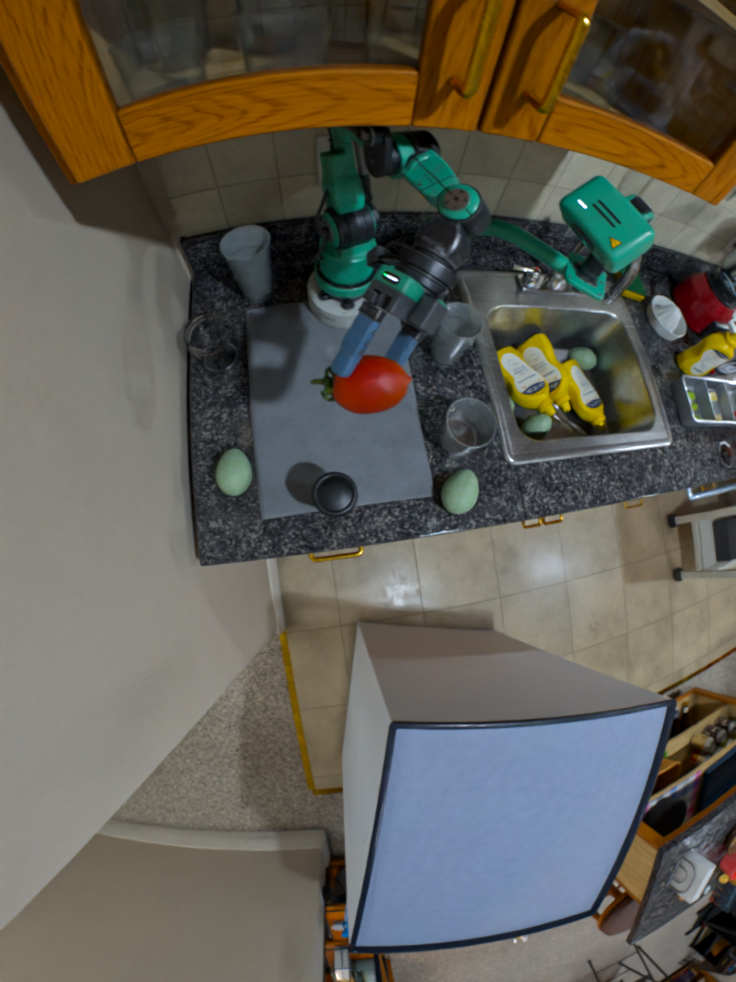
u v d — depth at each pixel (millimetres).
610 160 238
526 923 449
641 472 696
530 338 829
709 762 851
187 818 1318
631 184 522
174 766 1365
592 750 528
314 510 654
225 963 547
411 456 675
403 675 788
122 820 1285
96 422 390
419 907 463
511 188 590
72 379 340
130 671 380
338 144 408
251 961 572
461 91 172
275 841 1255
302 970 549
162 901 801
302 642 1488
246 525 648
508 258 767
